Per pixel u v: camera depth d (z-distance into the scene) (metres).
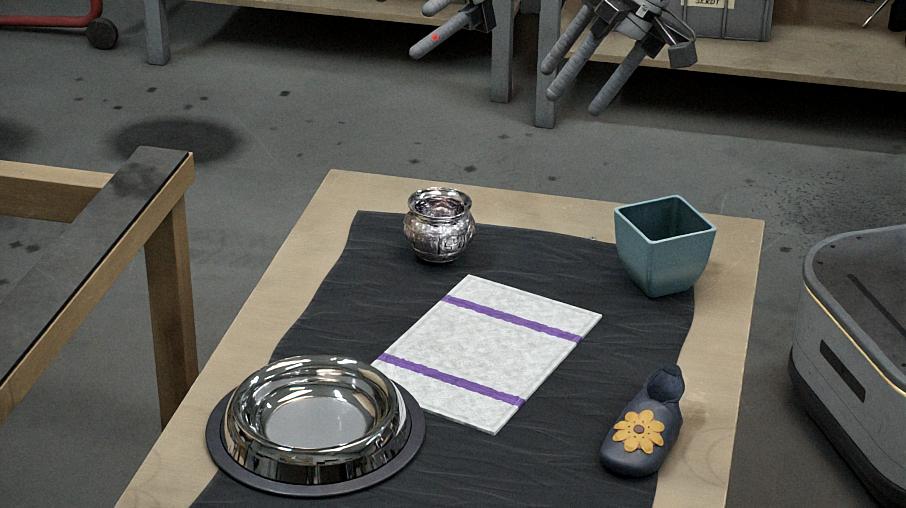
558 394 1.722
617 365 1.769
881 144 3.480
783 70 3.364
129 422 2.614
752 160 3.412
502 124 3.547
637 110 3.613
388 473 1.596
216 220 3.175
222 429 1.641
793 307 2.925
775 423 2.628
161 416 2.272
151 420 2.619
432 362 1.763
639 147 3.459
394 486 1.589
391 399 1.650
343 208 2.064
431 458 1.627
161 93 3.664
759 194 3.285
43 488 2.471
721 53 3.435
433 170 3.361
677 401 1.652
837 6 3.662
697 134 3.514
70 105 3.607
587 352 1.790
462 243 1.913
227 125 3.530
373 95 3.666
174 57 3.833
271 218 3.183
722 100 3.660
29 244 3.090
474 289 1.891
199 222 3.167
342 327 1.827
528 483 1.595
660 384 1.682
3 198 2.152
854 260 2.556
